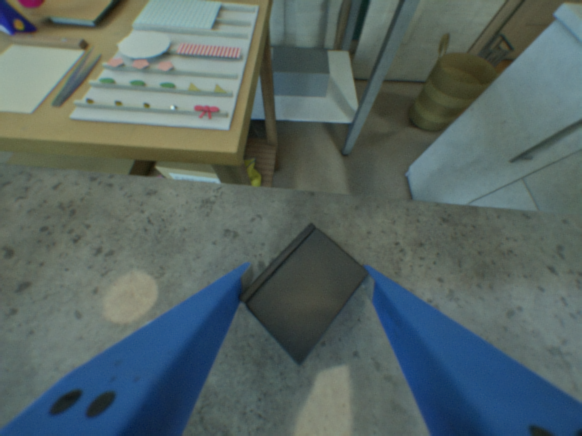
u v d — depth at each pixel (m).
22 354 0.106
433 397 0.052
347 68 1.236
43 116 0.231
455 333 0.060
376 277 0.099
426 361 0.055
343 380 0.106
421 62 1.449
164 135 0.227
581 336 0.120
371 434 0.098
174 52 0.282
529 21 1.526
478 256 0.138
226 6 0.337
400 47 1.362
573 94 0.483
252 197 0.151
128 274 0.124
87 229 0.135
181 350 0.055
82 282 0.122
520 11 1.441
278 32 1.622
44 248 0.129
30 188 0.147
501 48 1.684
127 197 0.147
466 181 0.757
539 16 1.498
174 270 0.126
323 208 0.149
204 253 0.132
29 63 0.267
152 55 0.266
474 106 0.744
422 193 1.007
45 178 0.151
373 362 0.110
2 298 0.117
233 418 0.098
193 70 0.260
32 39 0.278
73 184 0.149
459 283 0.130
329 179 1.167
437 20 1.235
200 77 0.266
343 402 0.103
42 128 0.224
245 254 0.132
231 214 0.144
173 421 0.051
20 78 0.255
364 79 1.580
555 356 0.115
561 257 0.140
